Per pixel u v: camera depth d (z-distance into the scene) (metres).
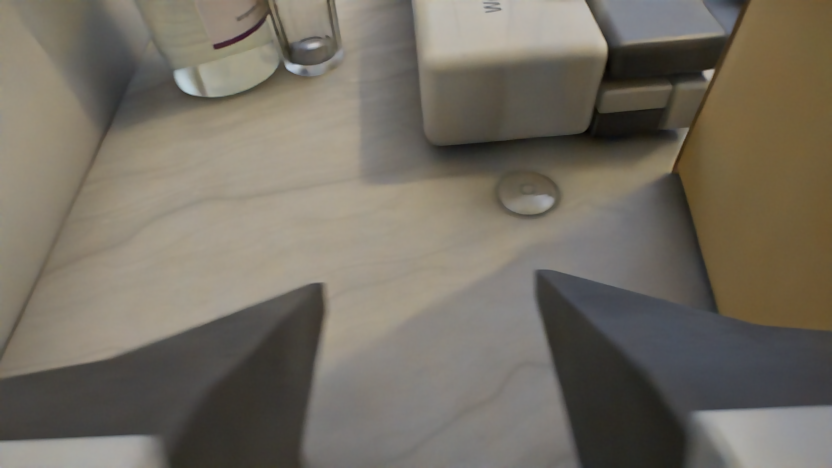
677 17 0.257
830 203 0.148
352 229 0.267
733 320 0.060
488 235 0.258
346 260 0.255
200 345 0.065
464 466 0.193
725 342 0.053
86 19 0.323
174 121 0.332
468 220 0.265
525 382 0.211
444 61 0.248
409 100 0.328
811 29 0.160
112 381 0.054
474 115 0.270
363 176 0.290
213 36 0.308
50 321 0.246
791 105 0.169
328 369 0.221
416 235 0.262
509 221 0.263
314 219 0.273
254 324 0.073
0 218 0.245
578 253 0.248
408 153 0.299
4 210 0.248
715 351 0.051
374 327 0.231
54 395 0.051
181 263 0.261
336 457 0.198
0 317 0.240
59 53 0.296
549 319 0.089
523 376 0.213
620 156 0.285
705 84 0.263
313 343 0.092
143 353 0.063
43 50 0.283
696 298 0.229
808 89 0.160
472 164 0.289
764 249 0.181
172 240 0.271
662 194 0.266
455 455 0.196
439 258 0.252
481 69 0.249
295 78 0.352
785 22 0.174
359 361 0.222
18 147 0.259
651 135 0.293
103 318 0.245
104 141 0.325
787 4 0.174
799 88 0.165
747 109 0.197
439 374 0.216
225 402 0.054
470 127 0.276
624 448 0.055
